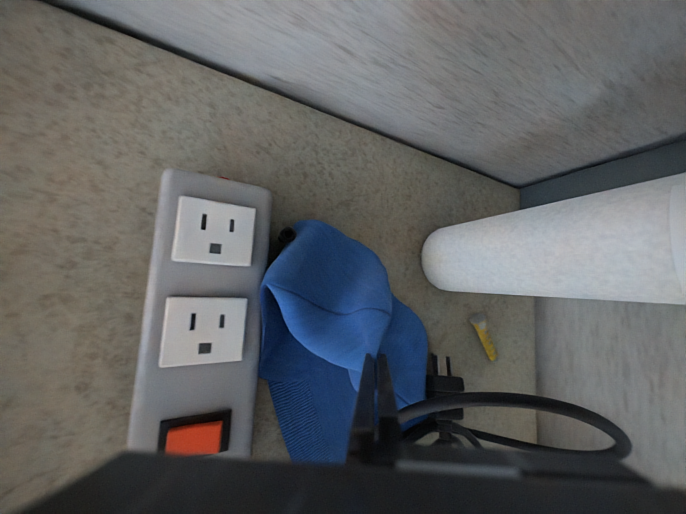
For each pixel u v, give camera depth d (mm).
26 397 117
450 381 204
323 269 159
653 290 115
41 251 122
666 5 122
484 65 159
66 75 130
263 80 181
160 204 121
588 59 152
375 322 124
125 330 135
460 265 196
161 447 113
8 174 118
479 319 255
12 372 115
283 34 146
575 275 135
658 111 190
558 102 187
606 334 289
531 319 320
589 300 306
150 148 144
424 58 157
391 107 201
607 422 129
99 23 146
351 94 190
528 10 127
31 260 120
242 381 132
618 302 283
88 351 127
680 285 106
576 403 308
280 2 130
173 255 119
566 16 129
